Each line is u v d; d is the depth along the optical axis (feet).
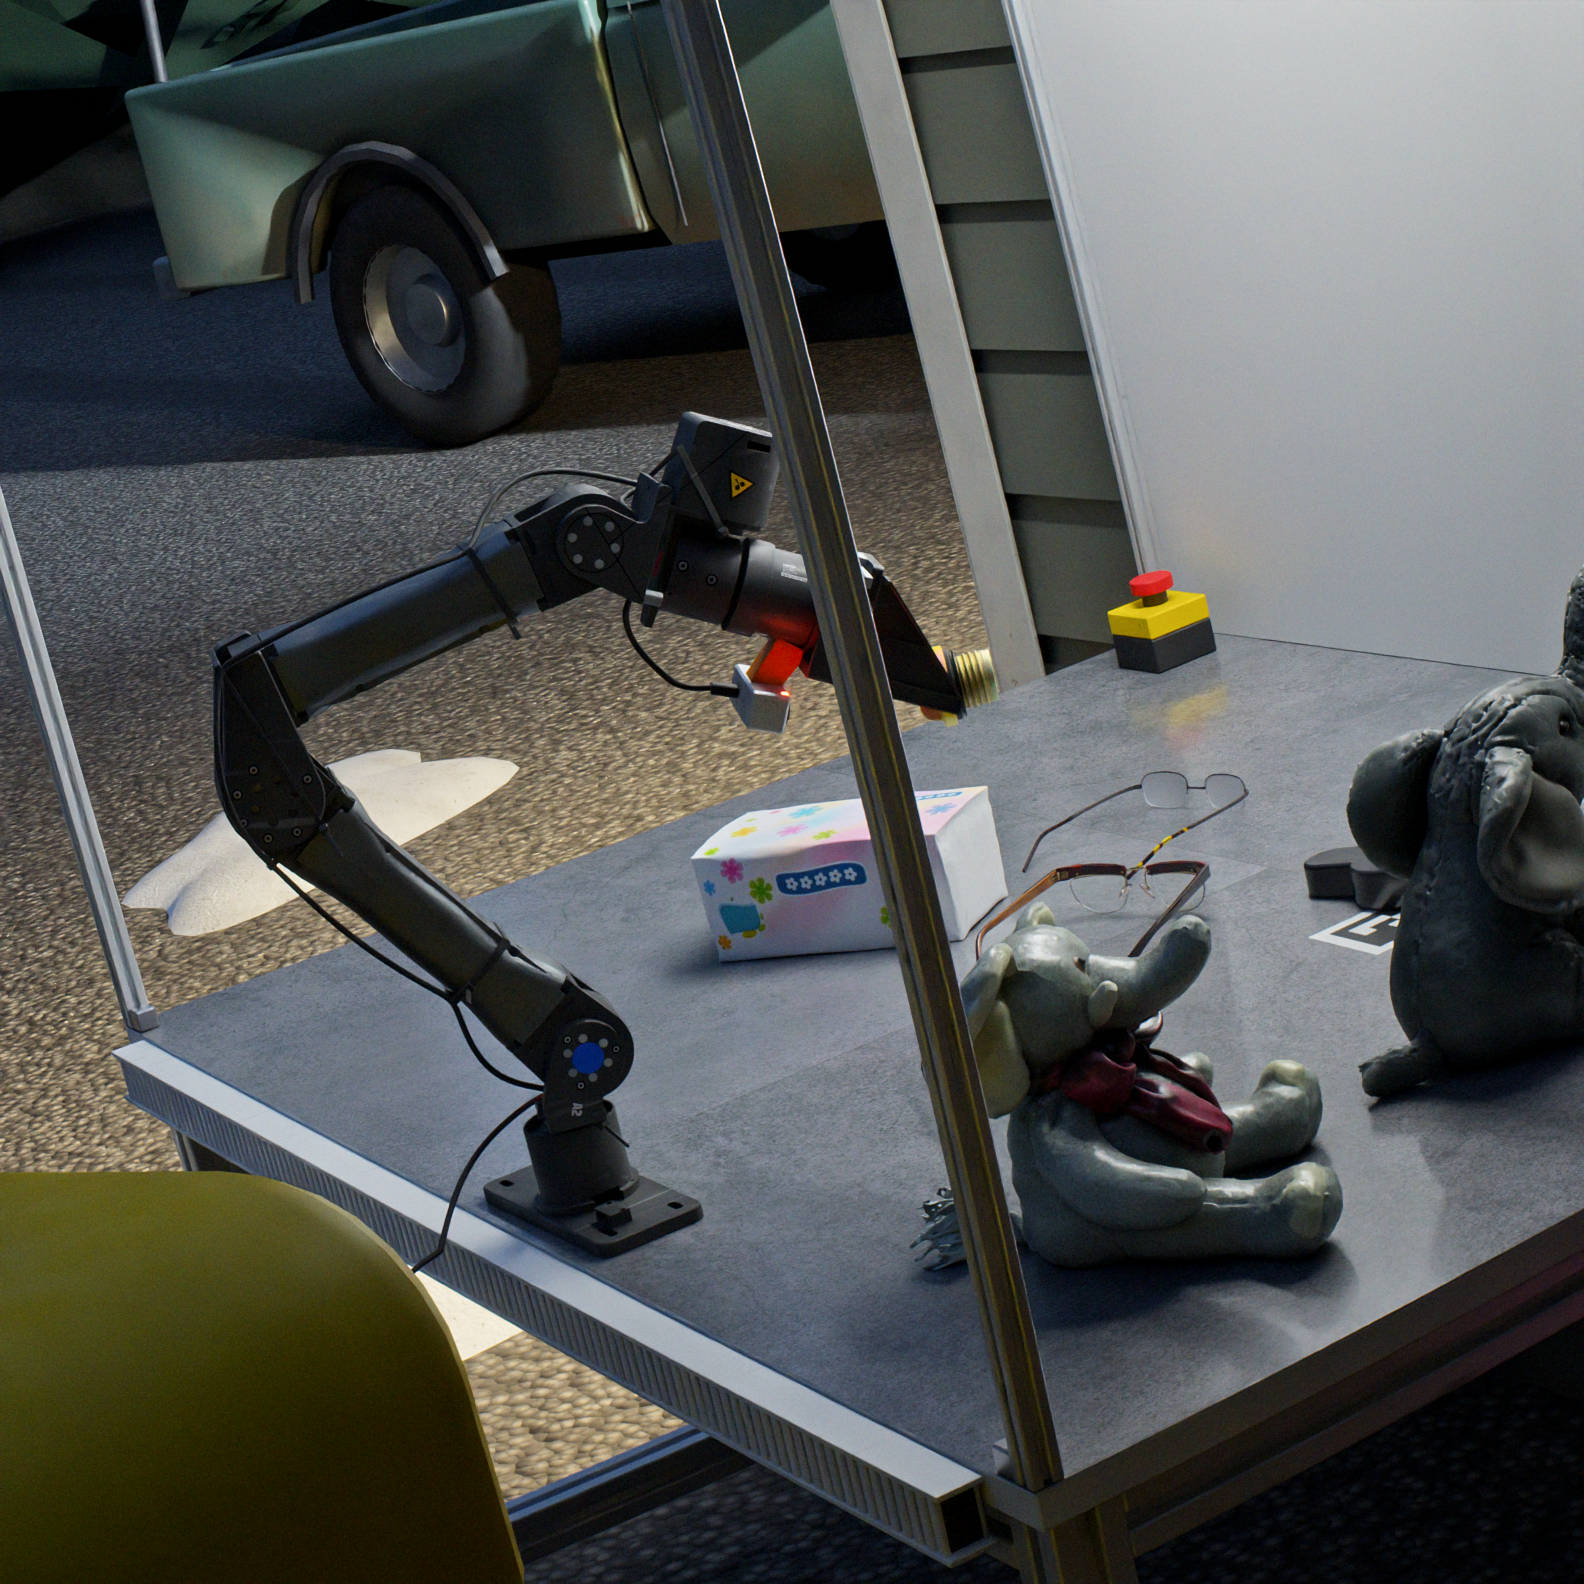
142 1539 2.956
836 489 5.870
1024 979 6.921
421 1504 3.197
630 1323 7.373
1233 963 8.388
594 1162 7.940
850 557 5.882
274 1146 9.131
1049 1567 6.162
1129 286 11.253
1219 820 9.484
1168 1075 7.007
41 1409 3.002
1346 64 9.916
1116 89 11.003
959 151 12.295
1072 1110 6.893
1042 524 12.524
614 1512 10.829
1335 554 10.632
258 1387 3.108
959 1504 6.227
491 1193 8.232
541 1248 7.923
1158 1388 6.324
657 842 10.840
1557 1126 6.873
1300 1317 6.422
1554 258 9.318
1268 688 10.565
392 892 7.853
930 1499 6.212
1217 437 11.041
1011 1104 6.907
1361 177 10.004
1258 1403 6.223
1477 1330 6.472
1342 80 9.955
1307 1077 7.177
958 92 12.218
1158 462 11.384
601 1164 7.946
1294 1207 6.616
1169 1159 6.880
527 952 7.964
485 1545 3.252
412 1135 8.871
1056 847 9.679
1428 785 7.395
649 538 7.778
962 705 7.845
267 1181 3.342
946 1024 5.988
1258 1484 6.271
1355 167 10.016
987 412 12.631
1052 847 9.689
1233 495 11.047
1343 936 8.330
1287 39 10.134
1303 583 10.827
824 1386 6.772
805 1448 6.661
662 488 7.769
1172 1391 6.294
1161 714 10.634
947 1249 7.163
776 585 7.836
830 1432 6.586
